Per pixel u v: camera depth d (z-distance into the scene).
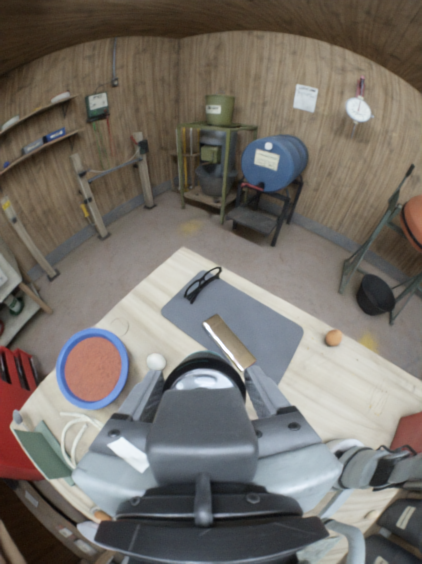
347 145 1.254
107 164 1.684
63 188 1.414
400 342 1.228
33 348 1.128
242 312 0.502
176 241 1.933
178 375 0.108
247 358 0.401
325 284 1.642
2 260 0.779
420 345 1.170
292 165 1.201
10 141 0.645
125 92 1.250
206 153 1.721
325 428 0.313
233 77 1.302
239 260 1.788
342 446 0.246
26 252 1.355
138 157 1.797
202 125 1.507
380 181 1.258
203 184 1.999
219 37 0.854
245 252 1.860
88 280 1.590
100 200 1.868
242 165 1.429
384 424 0.280
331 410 0.339
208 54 1.129
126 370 0.332
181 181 2.016
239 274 1.682
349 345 0.441
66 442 0.261
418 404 0.276
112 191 1.939
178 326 0.472
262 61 1.004
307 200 1.940
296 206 2.079
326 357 0.424
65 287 1.528
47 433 0.253
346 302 1.513
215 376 0.107
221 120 1.434
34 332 1.216
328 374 0.396
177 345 0.445
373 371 0.386
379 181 1.266
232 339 0.429
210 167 2.154
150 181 2.261
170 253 1.821
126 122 1.531
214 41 0.929
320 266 1.787
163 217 2.209
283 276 1.685
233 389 0.055
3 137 0.539
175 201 2.460
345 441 0.252
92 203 1.619
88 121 1.195
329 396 0.361
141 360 0.416
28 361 0.828
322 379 0.389
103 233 1.927
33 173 1.058
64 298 1.453
